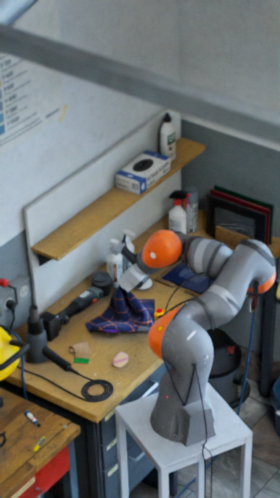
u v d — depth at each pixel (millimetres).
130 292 4806
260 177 5298
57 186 4763
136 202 5277
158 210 5460
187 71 5210
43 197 4703
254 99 5087
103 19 4653
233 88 5118
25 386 4656
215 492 5452
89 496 4881
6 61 4264
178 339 4160
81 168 4888
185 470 5558
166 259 4540
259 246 4304
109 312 4955
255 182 5330
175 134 5341
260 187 5329
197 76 5193
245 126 1697
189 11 5035
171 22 5048
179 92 1732
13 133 4437
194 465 5583
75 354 4757
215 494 5442
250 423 5798
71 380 4651
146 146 5178
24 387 4646
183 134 5416
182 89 1739
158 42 5021
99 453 4682
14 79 4329
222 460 5607
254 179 5324
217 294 4264
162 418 4384
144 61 4986
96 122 4859
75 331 4881
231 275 4289
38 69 4420
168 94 1745
